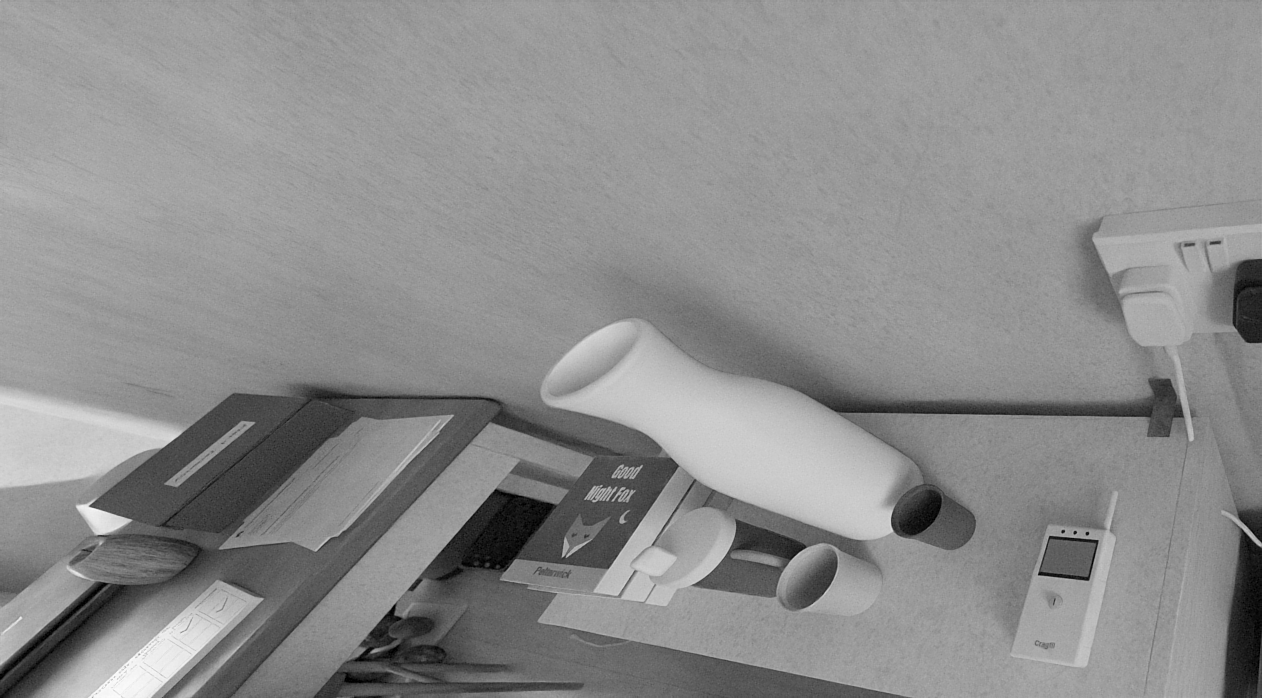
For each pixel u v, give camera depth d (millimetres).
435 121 306
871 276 379
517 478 1202
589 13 234
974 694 376
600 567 447
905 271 368
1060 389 495
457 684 1170
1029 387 501
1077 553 387
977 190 293
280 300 575
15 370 1123
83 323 754
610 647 1418
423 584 1739
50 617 692
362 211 399
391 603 722
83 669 653
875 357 491
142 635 662
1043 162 270
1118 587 392
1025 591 408
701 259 391
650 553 373
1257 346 387
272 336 686
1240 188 267
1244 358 404
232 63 289
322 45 270
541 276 447
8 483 1610
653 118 281
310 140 336
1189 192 274
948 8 211
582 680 1383
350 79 287
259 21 263
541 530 490
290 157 354
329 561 655
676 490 491
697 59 247
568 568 455
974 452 494
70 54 300
